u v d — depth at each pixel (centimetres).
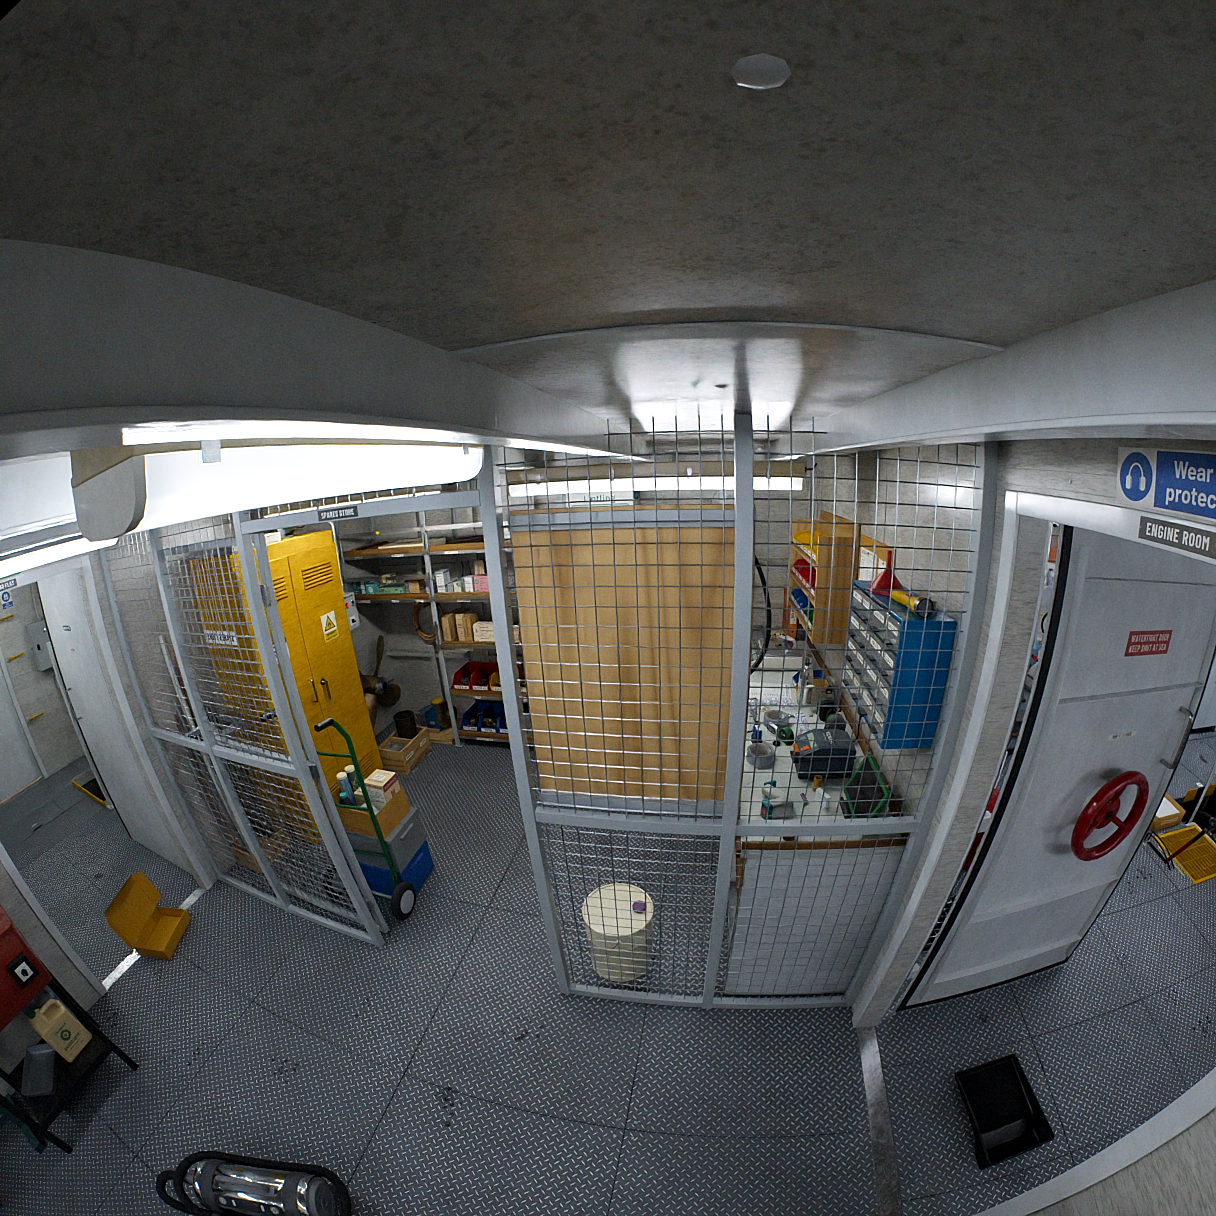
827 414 90.7
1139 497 46.4
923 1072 114.1
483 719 370.9
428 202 14.5
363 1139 97.3
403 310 26.5
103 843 207.4
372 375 28.8
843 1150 93.9
